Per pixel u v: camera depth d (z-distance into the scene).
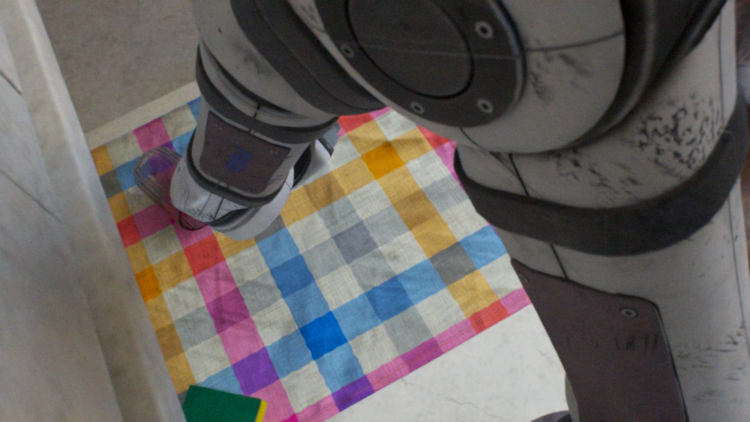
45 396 0.125
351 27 0.109
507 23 0.087
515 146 0.115
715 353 0.170
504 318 0.665
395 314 0.683
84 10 0.747
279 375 0.666
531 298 0.186
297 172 0.448
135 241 0.774
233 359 0.682
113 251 0.215
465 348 0.656
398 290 0.697
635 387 0.187
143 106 0.886
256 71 0.173
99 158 0.848
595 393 0.211
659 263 0.140
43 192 0.185
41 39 0.279
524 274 0.173
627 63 0.091
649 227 0.128
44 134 0.241
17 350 0.124
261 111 0.192
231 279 0.731
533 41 0.089
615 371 0.187
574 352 0.195
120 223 0.791
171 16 0.808
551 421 0.566
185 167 0.349
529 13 0.085
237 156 0.260
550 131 0.105
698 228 0.132
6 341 0.122
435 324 0.672
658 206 0.124
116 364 0.191
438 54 0.099
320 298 0.704
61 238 0.180
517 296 0.675
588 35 0.085
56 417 0.125
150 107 0.884
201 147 0.280
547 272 0.165
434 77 0.105
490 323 0.664
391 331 0.674
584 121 0.100
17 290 0.137
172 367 0.687
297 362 0.671
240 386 0.666
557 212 0.134
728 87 0.123
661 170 0.120
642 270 0.142
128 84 0.854
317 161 0.474
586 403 0.223
